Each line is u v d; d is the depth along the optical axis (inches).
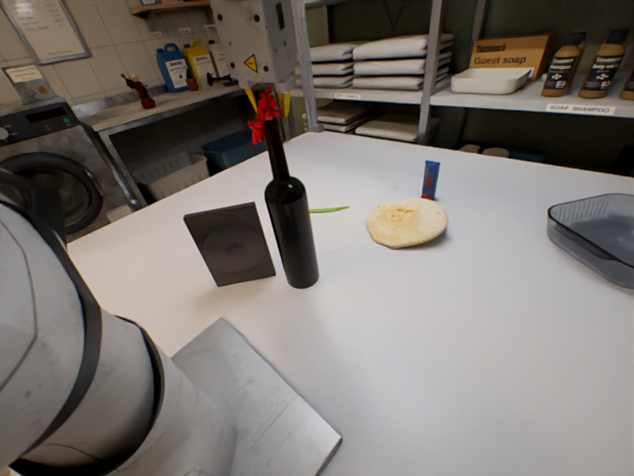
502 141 52.05
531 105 33.03
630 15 34.85
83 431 7.29
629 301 17.94
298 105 84.79
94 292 25.67
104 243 32.33
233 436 14.01
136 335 8.81
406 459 13.13
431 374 16.03
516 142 50.57
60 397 4.65
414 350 17.30
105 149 80.23
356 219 29.41
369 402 15.30
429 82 39.61
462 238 24.87
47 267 5.28
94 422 7.43
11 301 4.12
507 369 15.69
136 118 63.01
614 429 12.94
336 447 13.59
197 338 19.41
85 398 6.49
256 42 11.42
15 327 3.92
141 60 78.71
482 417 14.05
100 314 6.62
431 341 17.62
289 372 17.25
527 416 13.82
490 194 29.80
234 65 12.65
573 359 15.63
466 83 38.21
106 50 72.68
